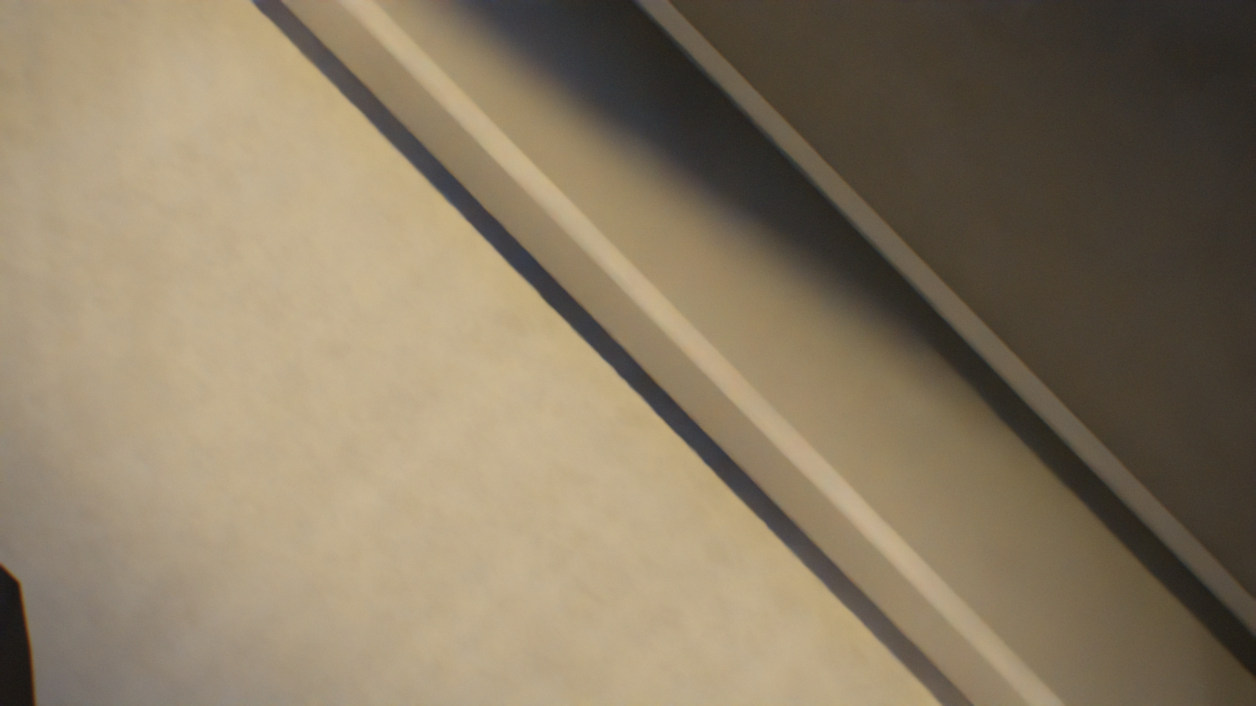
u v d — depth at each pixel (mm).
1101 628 583
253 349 576
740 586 596
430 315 591
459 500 581
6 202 568
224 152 587
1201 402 538
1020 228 539
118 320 568
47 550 549
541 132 575
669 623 588
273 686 556
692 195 582
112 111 581
